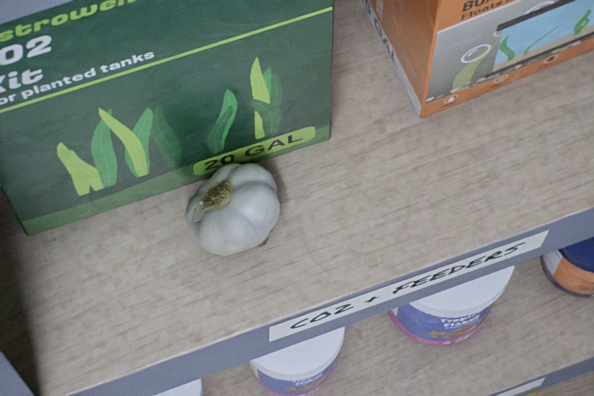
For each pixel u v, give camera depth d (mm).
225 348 753
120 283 748
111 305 744
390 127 777
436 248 754
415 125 777
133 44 609
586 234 805
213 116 699
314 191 765
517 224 758
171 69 640
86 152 688
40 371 733
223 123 710
